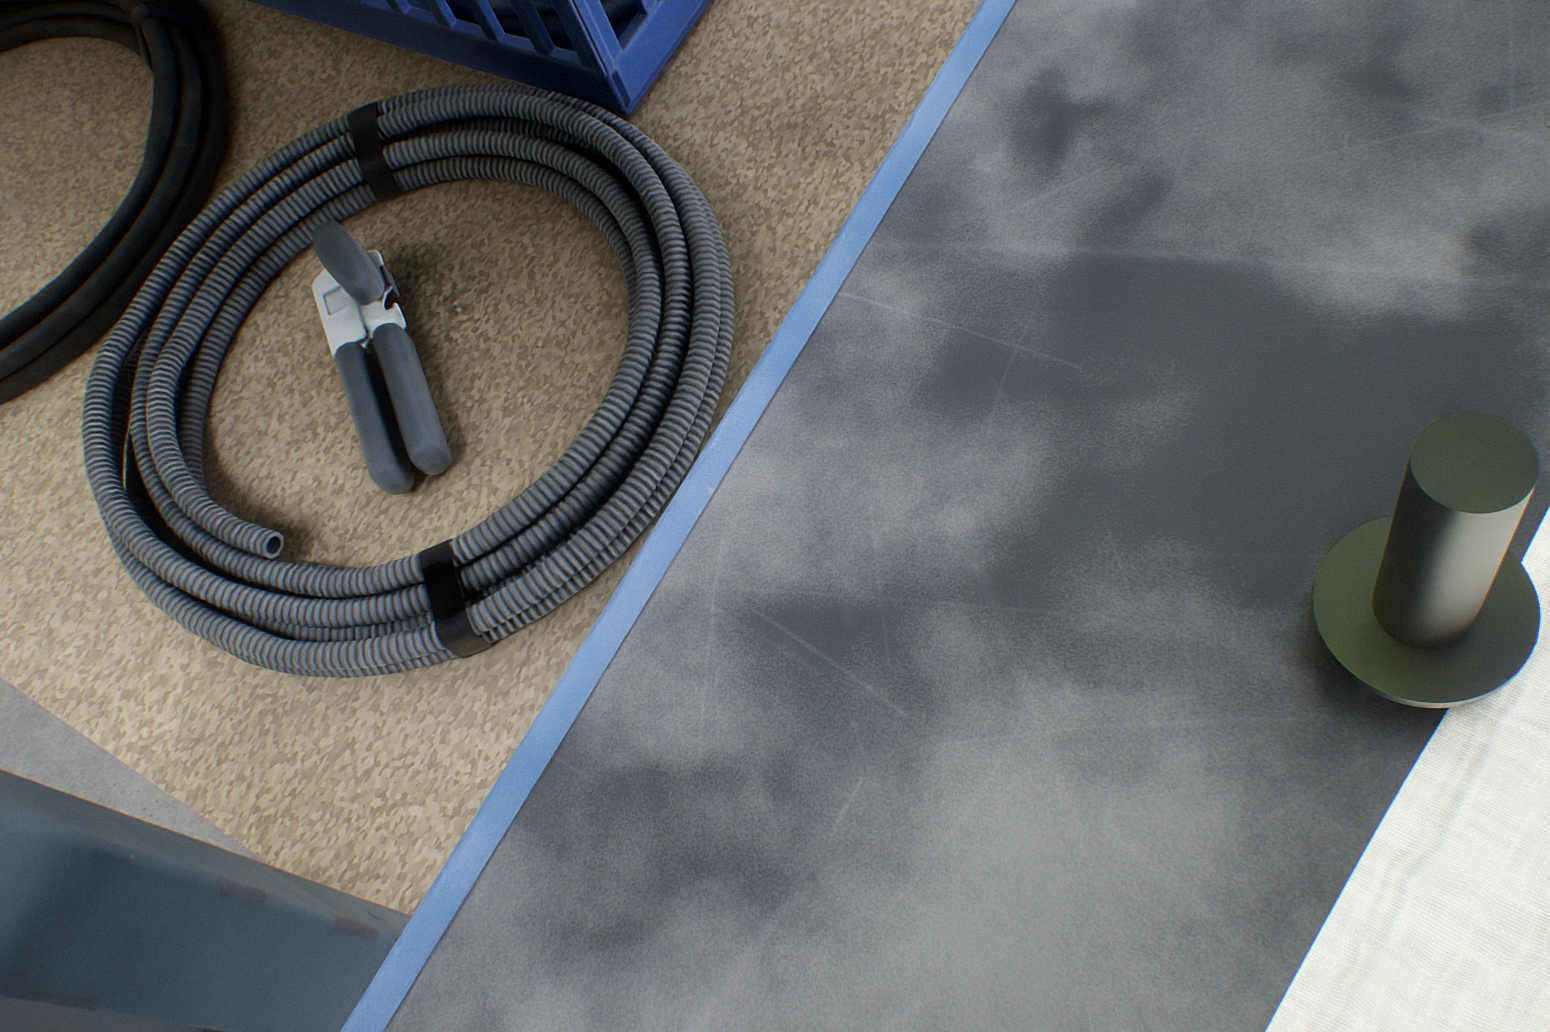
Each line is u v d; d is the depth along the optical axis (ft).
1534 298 0.857
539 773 0.897
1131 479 0.868
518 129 2.868
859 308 0.982
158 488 2.570
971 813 0.796
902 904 0.781
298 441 2.679
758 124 2.767
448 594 2.289
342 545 2.535
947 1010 0.749
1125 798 0.778
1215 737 0.781
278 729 2.384
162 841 1.170
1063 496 0.874
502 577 2.333
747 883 0.809
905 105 2.693
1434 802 0.734
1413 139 0.933
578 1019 0.797
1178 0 1.041
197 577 2.413
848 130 2.700
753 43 2.878
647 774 0.857
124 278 2.956
